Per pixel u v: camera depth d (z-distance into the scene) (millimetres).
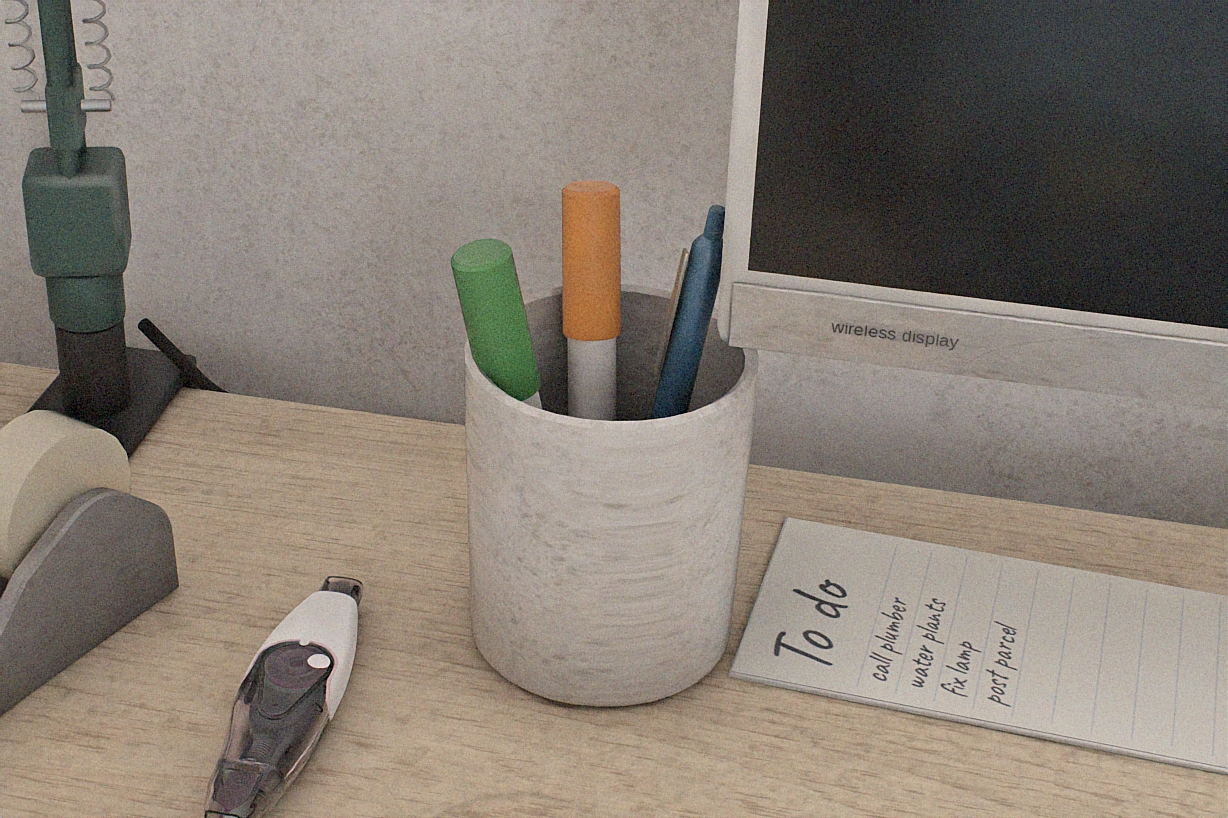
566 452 591
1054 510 742
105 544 644
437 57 794
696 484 603
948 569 705
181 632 664
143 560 663
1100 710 644
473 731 629
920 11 546
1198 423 808
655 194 805
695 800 606
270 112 819
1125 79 545
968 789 615
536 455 595
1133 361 582
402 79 802
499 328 600
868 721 639
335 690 625
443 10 785
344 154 822
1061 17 540
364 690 643
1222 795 617
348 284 851
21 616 620
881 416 833
